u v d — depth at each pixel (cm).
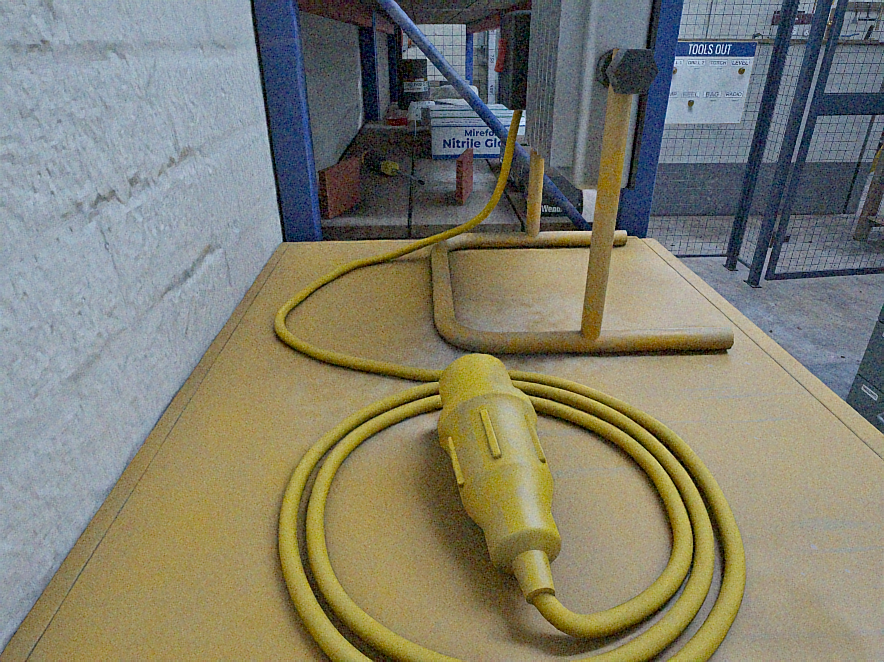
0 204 23.2
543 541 23.5
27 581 24.3
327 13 86.4
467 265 60.4
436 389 37.8
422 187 92.8
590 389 37.3
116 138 32.3
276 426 35.3
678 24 60.5
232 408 37.1
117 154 32.4
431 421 35.7
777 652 21.9
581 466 31.8
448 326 44.0
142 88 35.5
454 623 23.2
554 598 22.4
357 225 73.9
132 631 22.9
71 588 24.8
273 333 46.6
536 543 23.4
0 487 22.9
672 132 450.3
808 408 36.6
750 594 24.3
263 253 61.8
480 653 22.1
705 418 35.7
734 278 356.0
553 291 54.0
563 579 25.1
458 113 131.2
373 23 161.2
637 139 38.4
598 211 38.1
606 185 37.1
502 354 43.2
